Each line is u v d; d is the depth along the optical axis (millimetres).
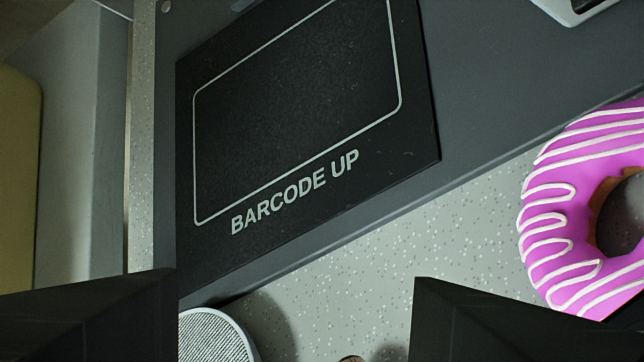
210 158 742
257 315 673
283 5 743
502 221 571
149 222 780
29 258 861
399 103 638
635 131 490
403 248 612
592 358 82
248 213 696
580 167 510
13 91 917
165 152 783
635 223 516
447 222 596
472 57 614
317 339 633
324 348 627
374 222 625
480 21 619
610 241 523
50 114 928
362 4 689
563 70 568
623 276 469
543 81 574
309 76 700
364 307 617
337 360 617
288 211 672
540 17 590
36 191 896
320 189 660
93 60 908
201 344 661
